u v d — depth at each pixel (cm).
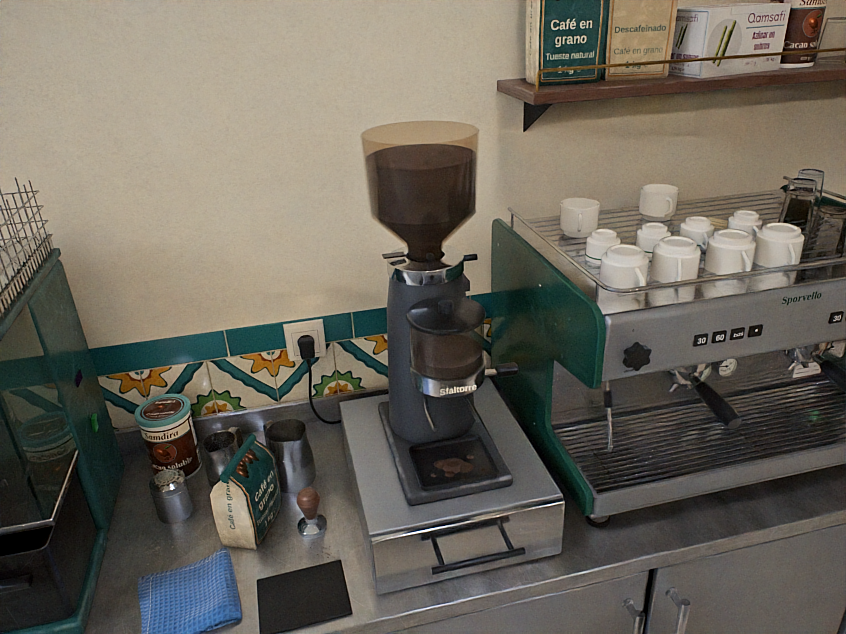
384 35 125.8
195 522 129.3
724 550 121.8
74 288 132.2
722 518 125.0
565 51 121.4
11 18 110.6
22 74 114.4
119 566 120.0
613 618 123.0
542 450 133.0
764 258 115.5
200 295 139.1
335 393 157.4
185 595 113.0
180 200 129.8
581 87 120.5
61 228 126.7
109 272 132.5
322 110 129.0
